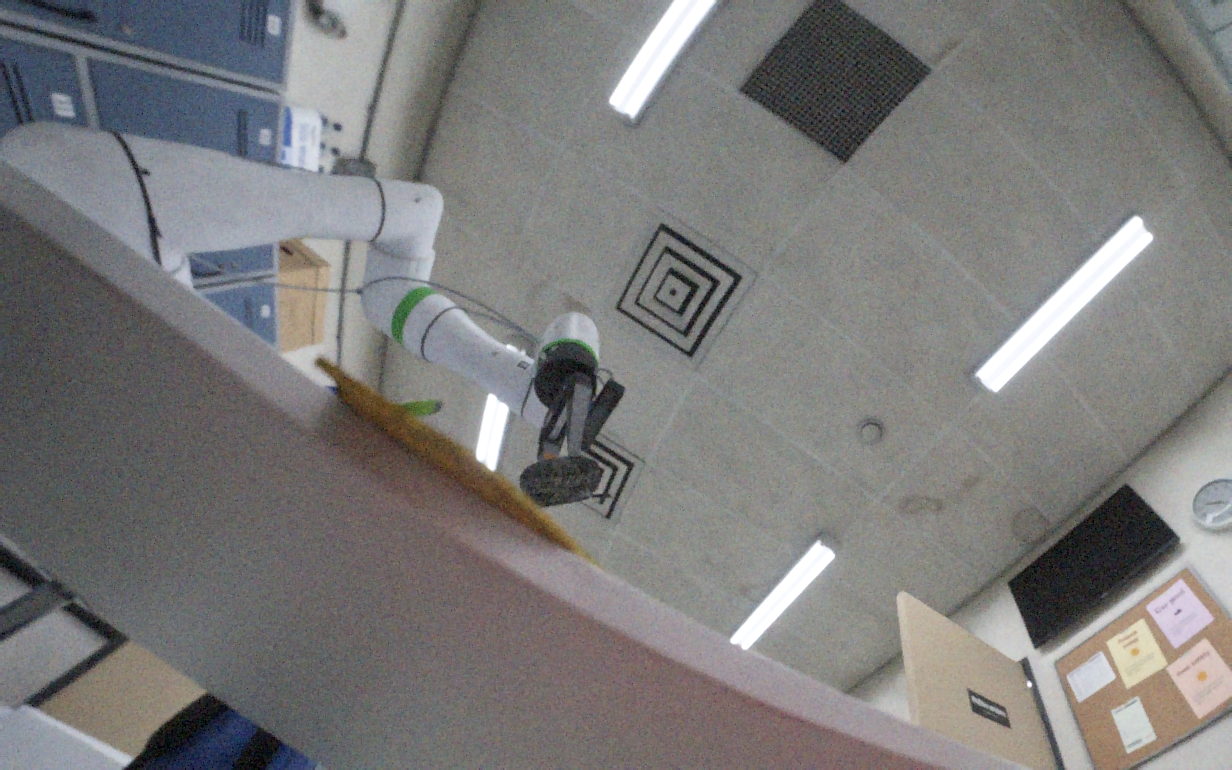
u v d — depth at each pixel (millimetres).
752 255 1651
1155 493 2087
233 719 293
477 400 1914
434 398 200
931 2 950
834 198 1513
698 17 915
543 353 500
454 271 1450
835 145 1362
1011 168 1415
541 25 826
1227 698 1309
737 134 1303
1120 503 2184
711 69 1102
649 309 1735
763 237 1604
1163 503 2014
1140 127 1221
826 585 2865
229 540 99
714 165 1380
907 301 1812
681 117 1224
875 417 2172
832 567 2772
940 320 1868
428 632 139
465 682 161
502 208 1321
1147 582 1894
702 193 1453
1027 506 2522
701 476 2341
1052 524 2606
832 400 2109
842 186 1480
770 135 1319
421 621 134
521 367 596
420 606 129
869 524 2579
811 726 174
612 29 911
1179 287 1686
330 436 85
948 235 1620
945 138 1345
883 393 2093
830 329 1887
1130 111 1180
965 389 2083
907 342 1934
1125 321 1827
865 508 2510
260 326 628
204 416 63
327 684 179
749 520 2535
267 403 69
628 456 2226
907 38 1060
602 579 147
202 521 90
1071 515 2564
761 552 2684
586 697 162
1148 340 1878
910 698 1491
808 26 1014
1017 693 2024
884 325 1882
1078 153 1342
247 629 145
